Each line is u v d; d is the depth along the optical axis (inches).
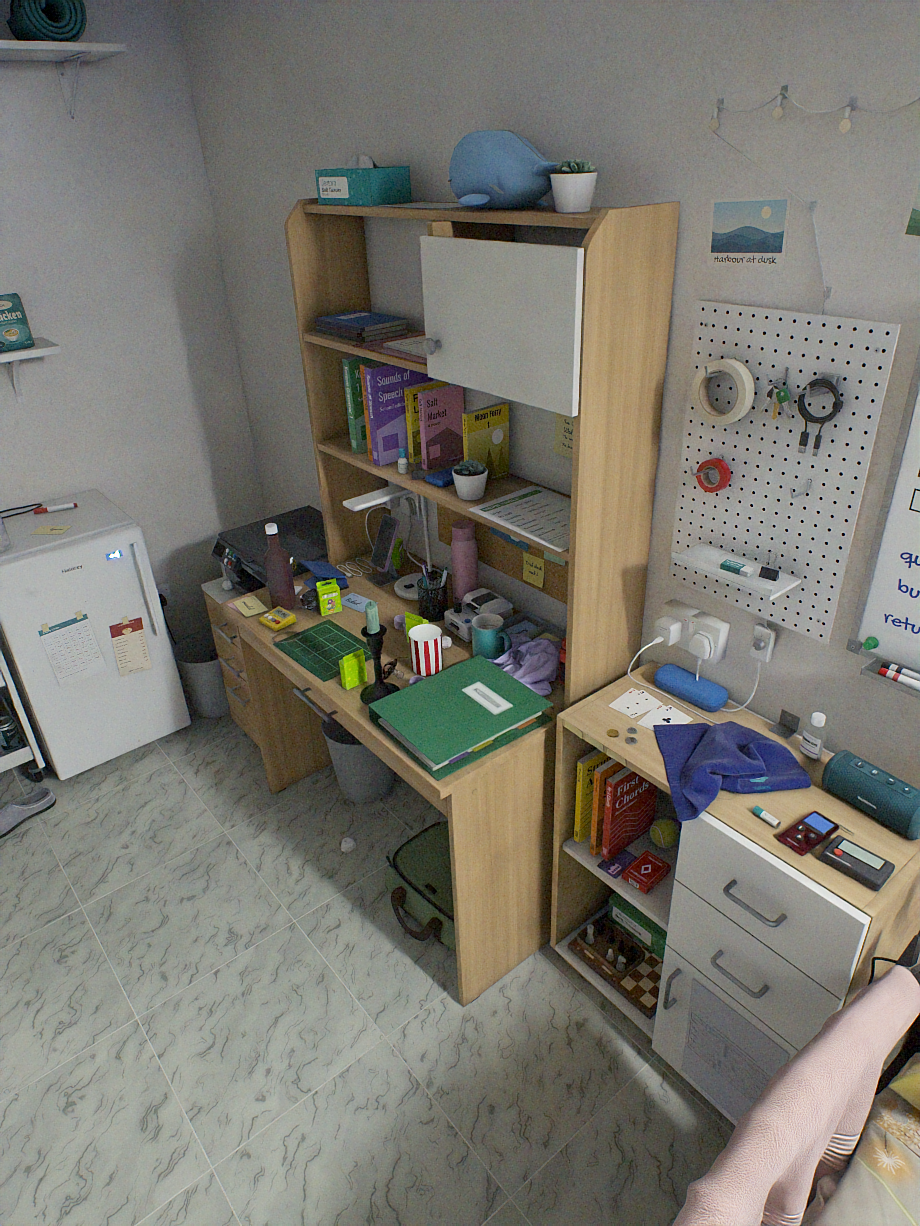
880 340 48.19
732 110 51.20
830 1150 48.09
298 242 80.70
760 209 51.91
